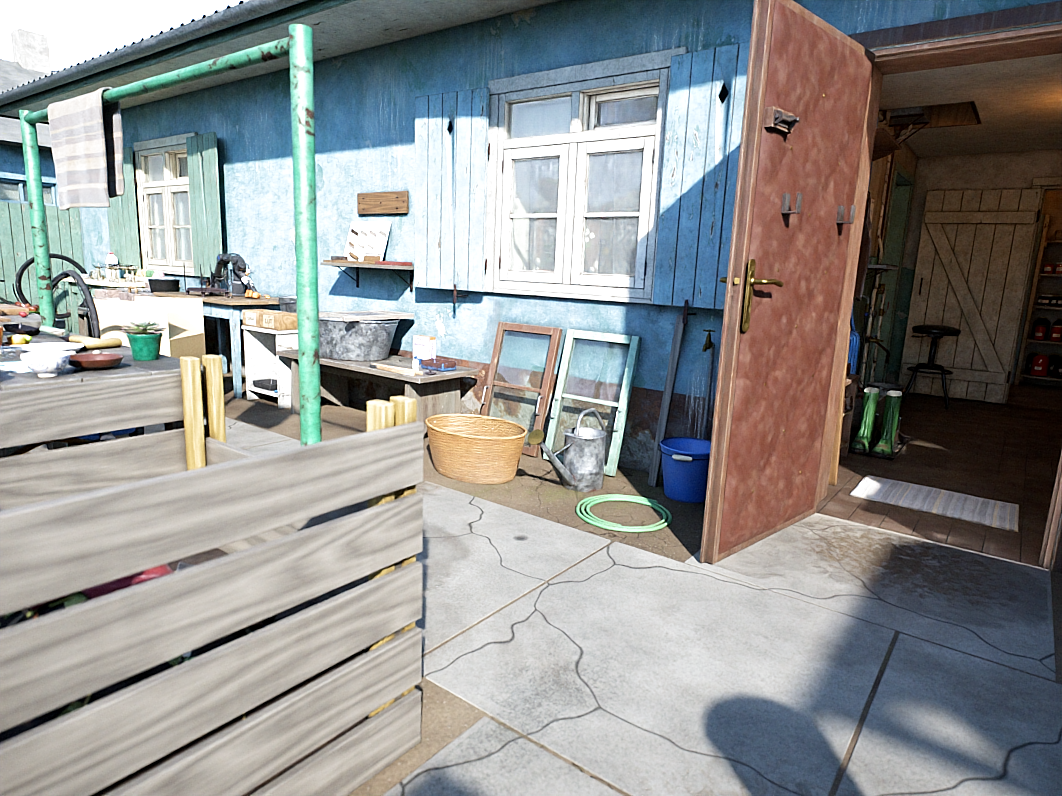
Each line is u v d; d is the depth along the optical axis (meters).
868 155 2.870
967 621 2.083
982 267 5.853
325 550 1.160
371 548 1.246
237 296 5.228
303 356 1.524
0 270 7.015
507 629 1.926
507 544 2.512
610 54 3.309
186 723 0.999
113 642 0.896
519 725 1.525
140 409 1.653
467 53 3.852
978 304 5.908
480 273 3.900
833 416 3.094
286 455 1.068
